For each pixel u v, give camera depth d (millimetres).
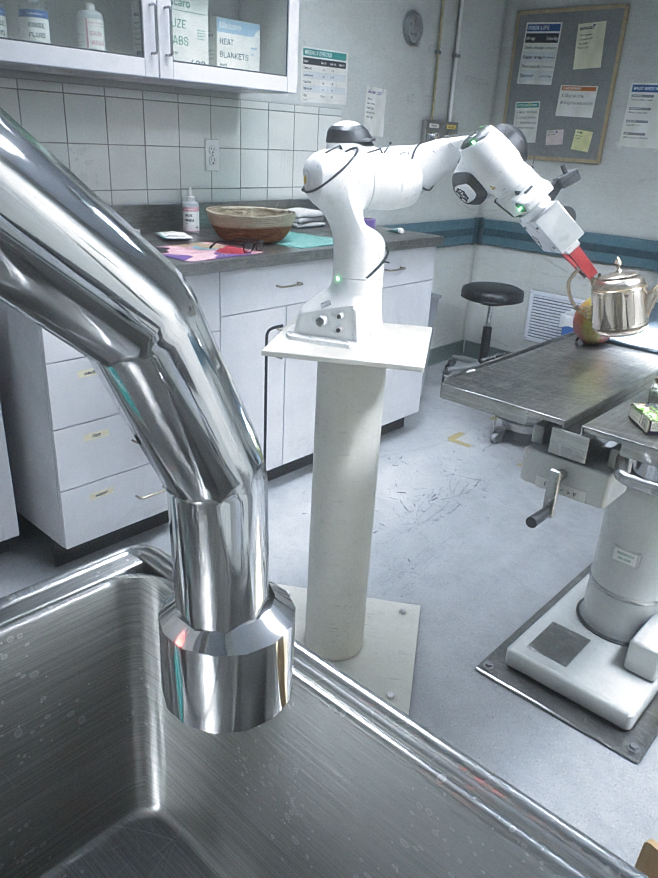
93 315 107
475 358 4614
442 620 2075
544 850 394
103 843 660
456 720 1719
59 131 2326
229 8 2298
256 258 2299
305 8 2911
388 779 460
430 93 3656
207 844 646
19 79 2189
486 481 2944
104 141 2449
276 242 2585
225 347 2352
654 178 3629
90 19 1988
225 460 136
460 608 2133
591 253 3924
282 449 2730
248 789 578
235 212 2714
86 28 1988
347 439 1617
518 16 3861
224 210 2686
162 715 651
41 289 101
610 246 3842
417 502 2742
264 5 2391
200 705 158
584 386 1460
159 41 2150
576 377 1514
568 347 1739
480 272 4444
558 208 1401
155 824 681
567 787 1556
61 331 110
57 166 100
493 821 410
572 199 3938
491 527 2593
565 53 3746
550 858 389
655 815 1502
